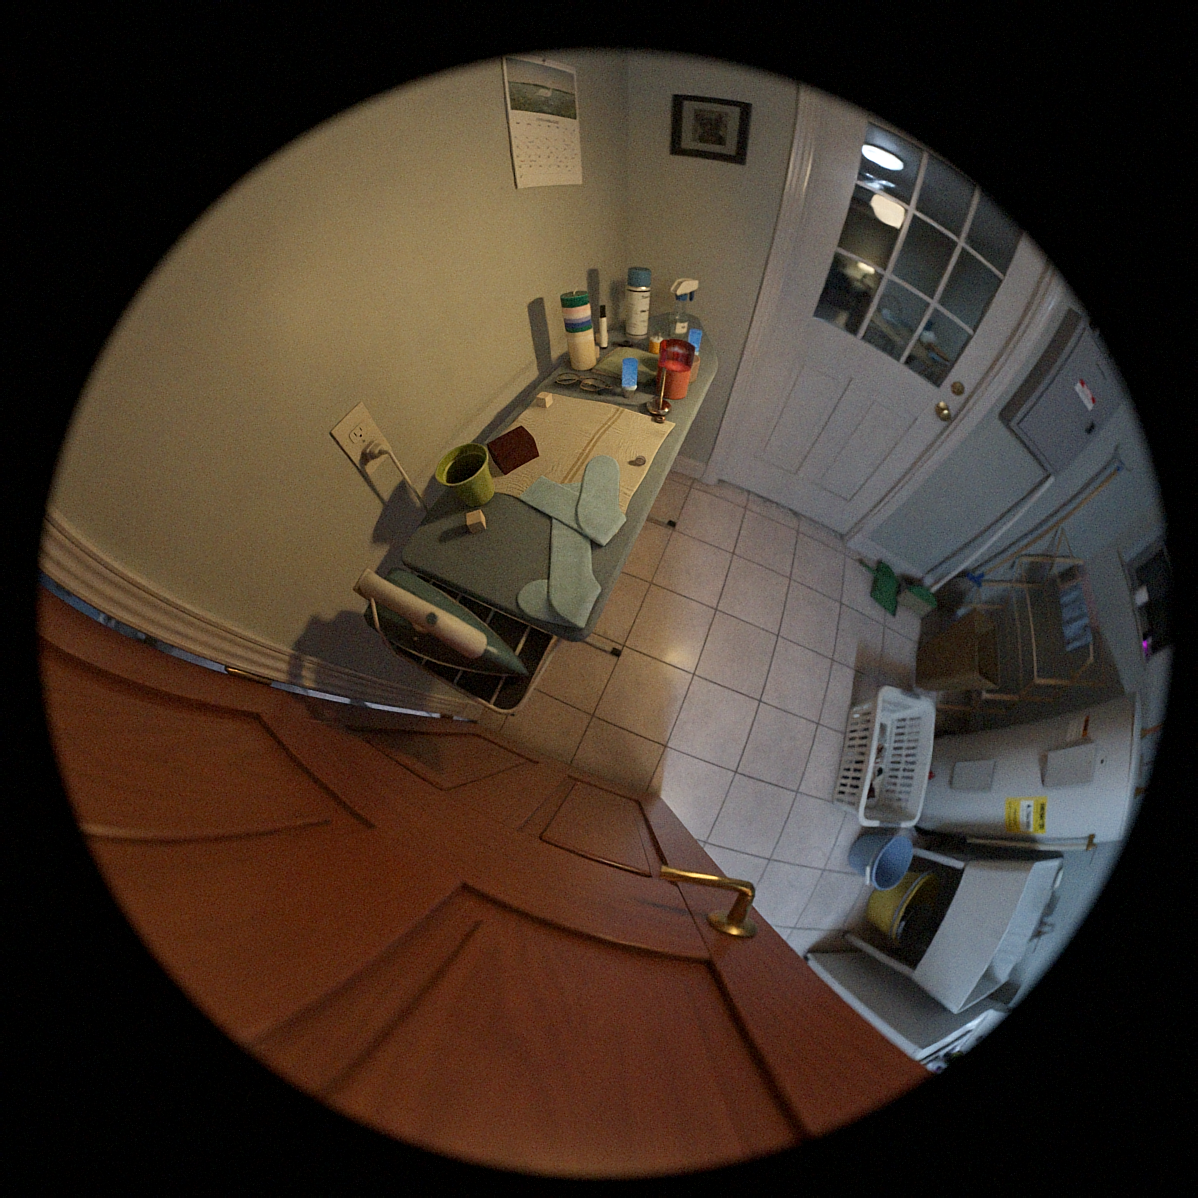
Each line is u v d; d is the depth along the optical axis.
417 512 0.598
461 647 0.379
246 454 0.225
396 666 0.705
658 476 0.564
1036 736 0.462
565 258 0.537
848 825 1.051
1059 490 0.416
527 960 0.147
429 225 0.231
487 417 0.660
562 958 0.161
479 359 0.537
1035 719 0.654
